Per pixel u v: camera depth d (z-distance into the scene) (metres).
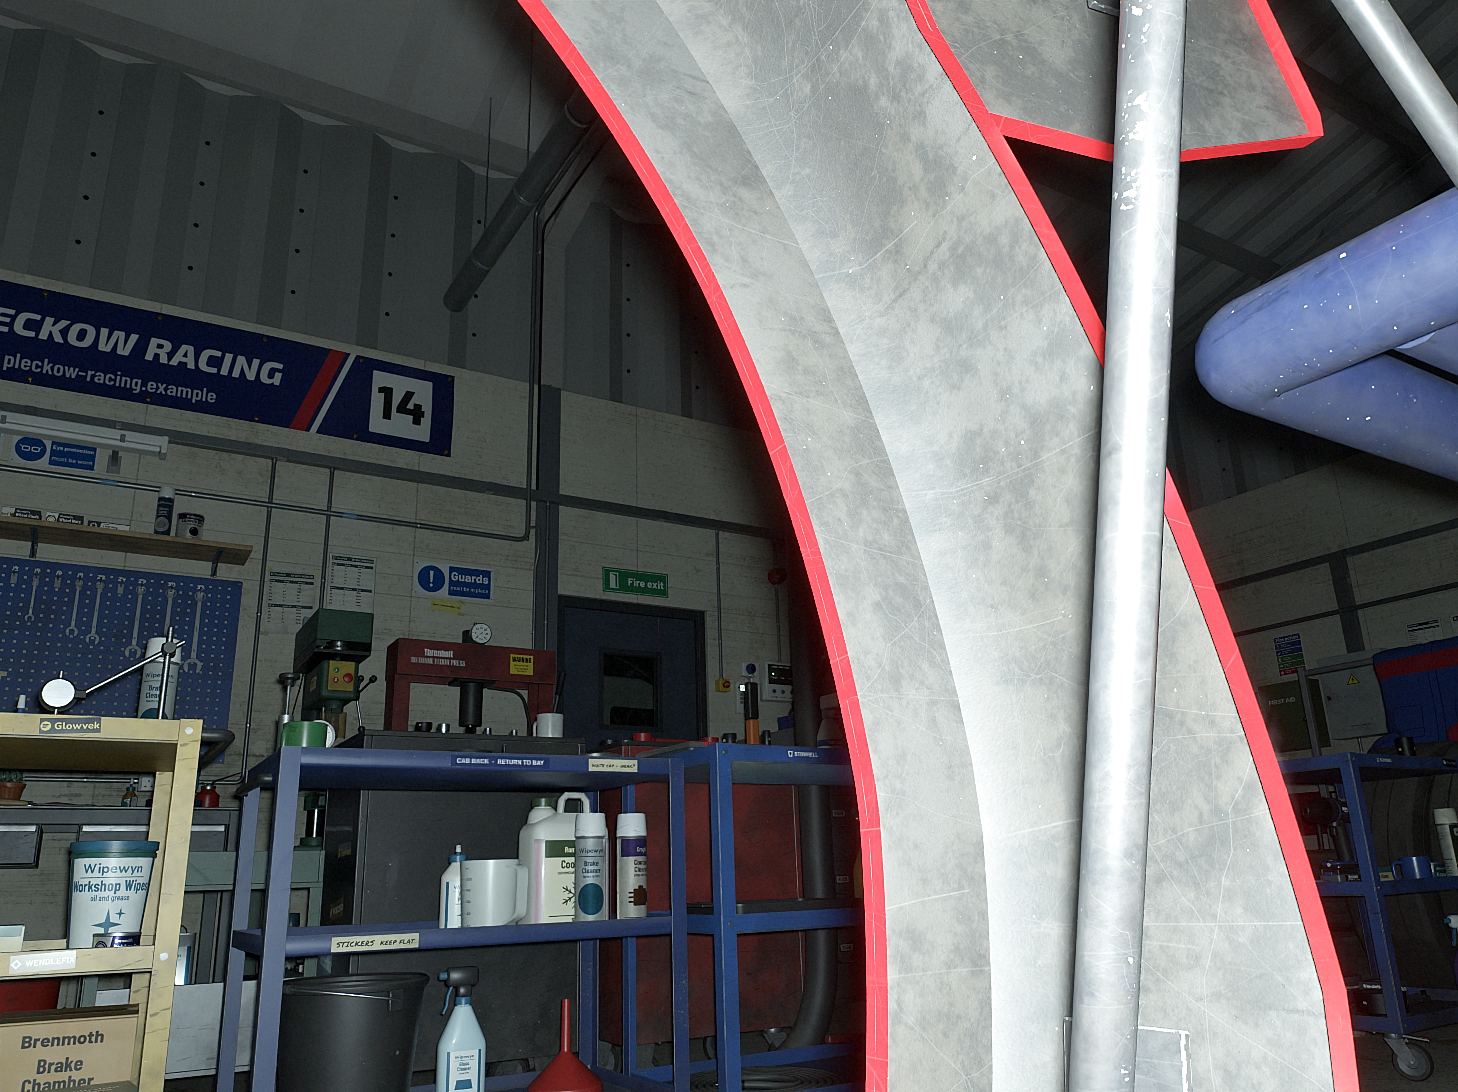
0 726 1.630
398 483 5.203
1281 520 7.564
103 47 5.076
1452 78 6.564
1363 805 2.995
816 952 3.089
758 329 0.470
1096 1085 0.295
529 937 1.989
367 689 4.861
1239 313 0.571
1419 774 3.448
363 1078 1.894
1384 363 0.627
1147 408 0.290
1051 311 0.412
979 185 0.432
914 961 0.391
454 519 5.307
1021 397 0.434
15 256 4.595
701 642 5.909
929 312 0.472
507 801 2.953
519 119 5.803
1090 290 7.799
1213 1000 0.343
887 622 0.442
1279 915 0.326
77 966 1.601
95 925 1.895
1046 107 0.489
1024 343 0.428
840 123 0.489
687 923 2.321
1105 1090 0.293
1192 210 7.214
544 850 2.323
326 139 5.610
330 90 5.372
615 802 3.175
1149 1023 0.363
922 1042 0.383
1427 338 0.546
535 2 0.477
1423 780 3.833
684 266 6.649
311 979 2.117
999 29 0.493
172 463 4.678
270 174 5.316
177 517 4.465
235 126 5.343
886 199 0.479
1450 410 0.661
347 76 5.405
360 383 5.220
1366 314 0.518
